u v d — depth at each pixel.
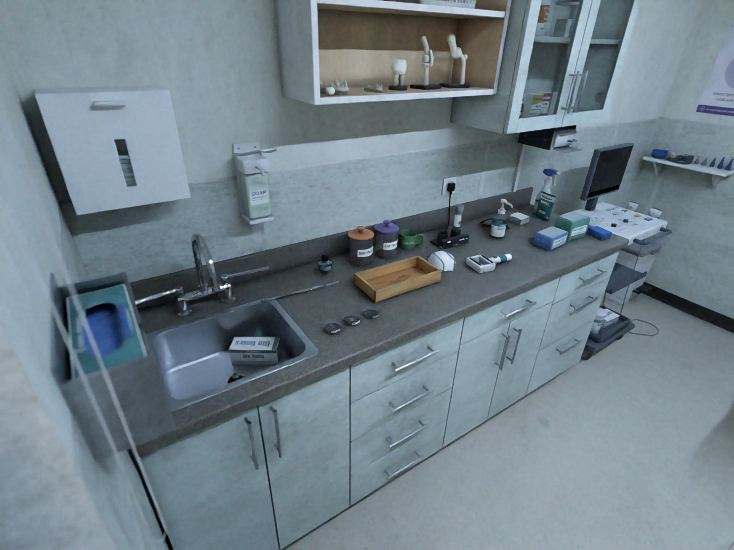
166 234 1.364
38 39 1.003
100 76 1.098
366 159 1.680
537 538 1.658
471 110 1.729
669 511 1.771
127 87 1.113
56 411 0.445
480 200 2.174
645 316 3.055
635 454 2.014
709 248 2.891
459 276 1.659
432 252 1.843
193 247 1.305
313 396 1.245
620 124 2.668
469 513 1.739
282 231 1.605
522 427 2.137
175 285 1.437
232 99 1.303
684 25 2.594
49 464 0.430
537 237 1.911
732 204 2.723
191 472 1.100
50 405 0.429
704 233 2.892
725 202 2.751
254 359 1.383
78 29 1.035
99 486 0.536
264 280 1.591
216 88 1.265
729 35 2.525
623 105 2.593
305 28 1.143
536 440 2.069
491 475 1.894
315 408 1.274
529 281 1.644
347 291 1.537
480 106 1.686
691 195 2.898
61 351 0.541
